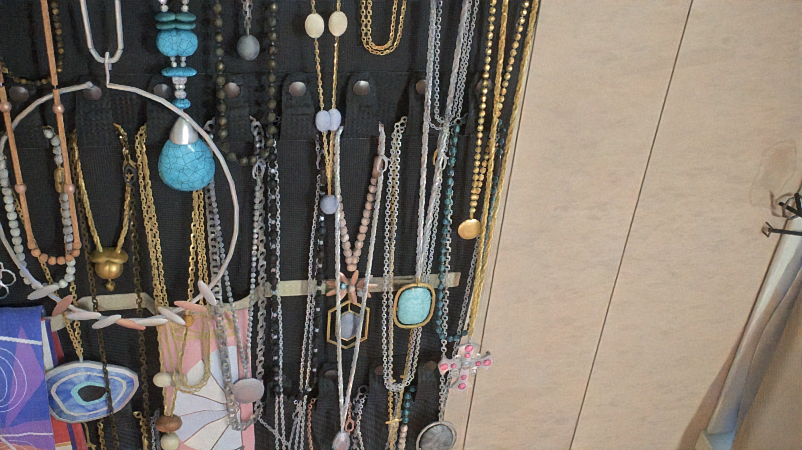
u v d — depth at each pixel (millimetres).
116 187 478
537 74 519
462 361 581
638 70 532
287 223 515
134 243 487
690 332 676
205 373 528
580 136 551
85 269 504
